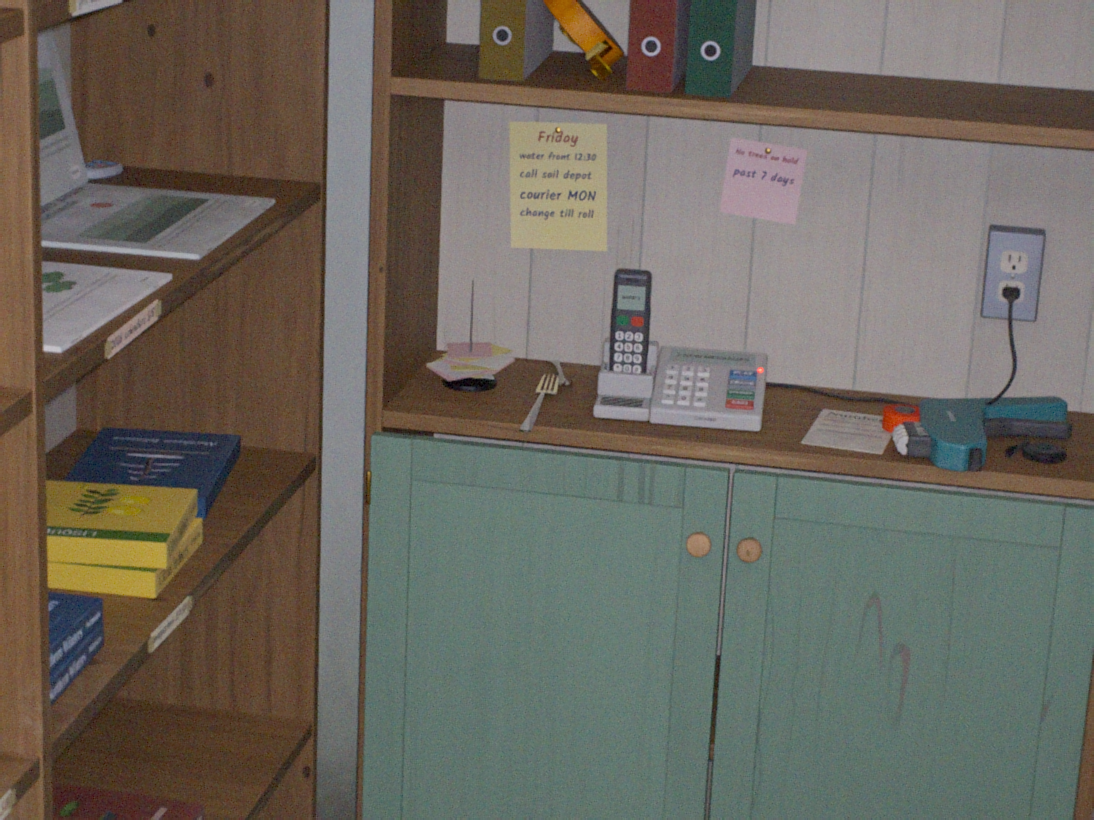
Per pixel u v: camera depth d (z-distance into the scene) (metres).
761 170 3.116
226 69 2.831
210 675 3.068
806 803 3.024
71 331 2.176
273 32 2.808
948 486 3.193
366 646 3.071
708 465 2.932
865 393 3.163
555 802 3.090
